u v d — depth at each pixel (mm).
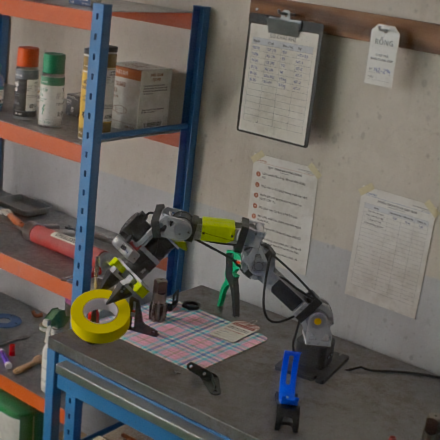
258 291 2613
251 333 2393
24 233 2729
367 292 2390
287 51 2360
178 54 2656
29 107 2574
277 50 2378
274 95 2406
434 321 2284
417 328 2317
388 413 2046
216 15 2550
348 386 2158
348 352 2348
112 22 2796
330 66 2354
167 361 2185
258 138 2529
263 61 2411
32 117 2591
